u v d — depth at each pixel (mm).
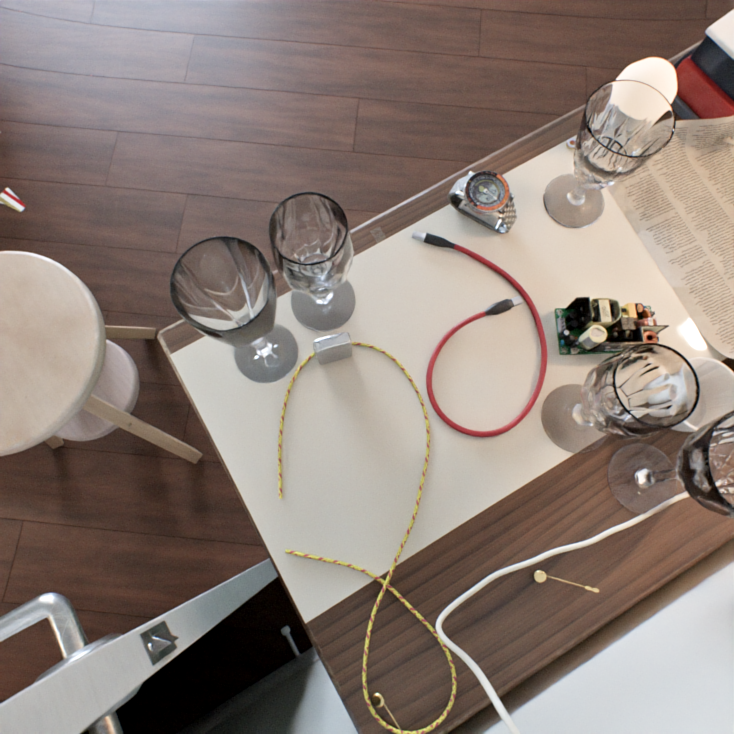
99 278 1526
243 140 1635
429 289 596
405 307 591
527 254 606
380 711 496
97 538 1355
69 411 867
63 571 1336
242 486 544
